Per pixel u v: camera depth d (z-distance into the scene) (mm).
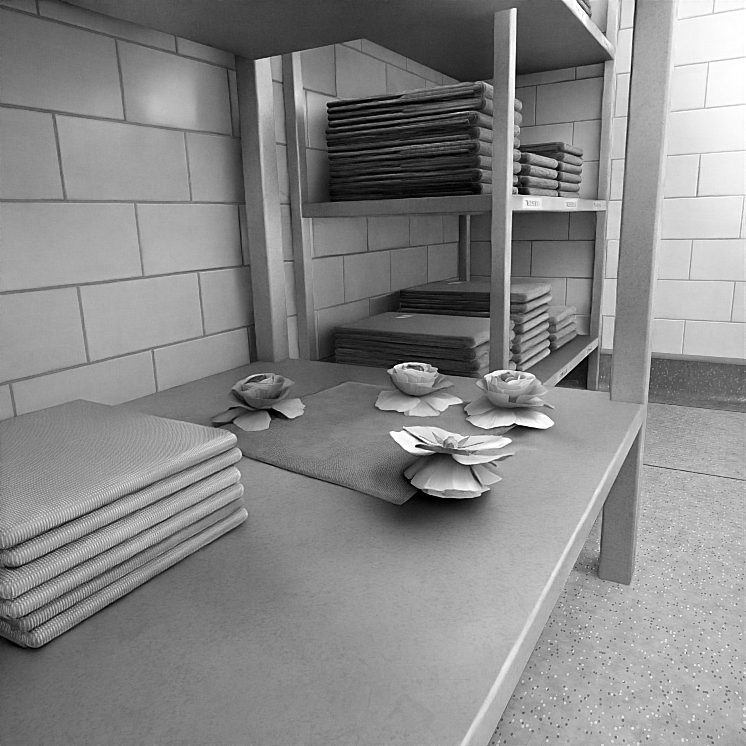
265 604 370
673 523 949
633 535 776
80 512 347
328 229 1209
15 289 695
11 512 332
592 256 1638
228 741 273
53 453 417
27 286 706
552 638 699
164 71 841
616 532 784
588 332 1686
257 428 680
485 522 461
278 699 296
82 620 355
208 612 364
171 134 861
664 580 803
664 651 673
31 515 328
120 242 807
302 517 477
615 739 562
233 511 456
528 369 1309
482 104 933
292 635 341
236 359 1018
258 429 678
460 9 708
